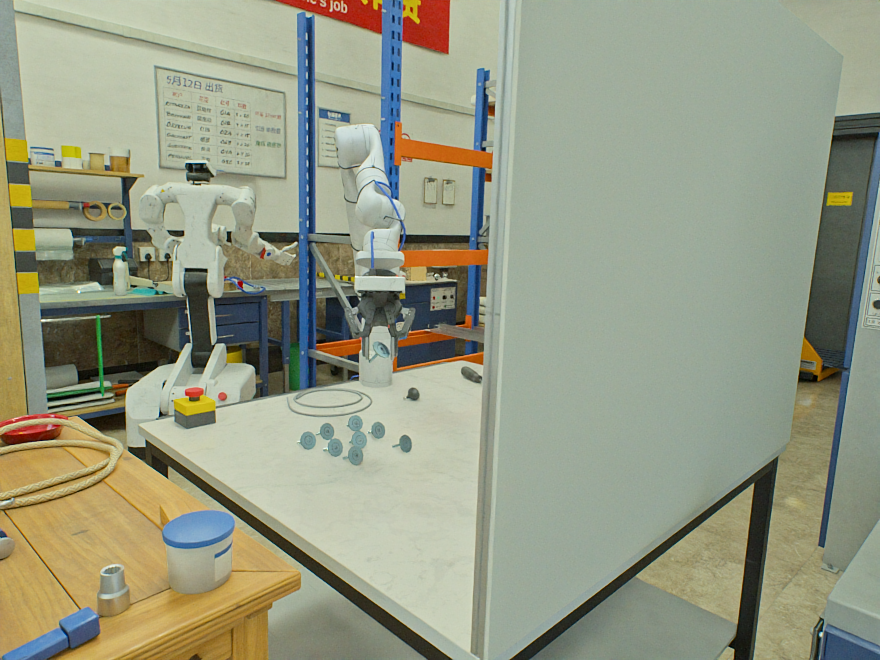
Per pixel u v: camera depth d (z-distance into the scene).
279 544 0.998
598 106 0.671
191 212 3.099
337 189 4.984
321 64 4.722
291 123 4.612
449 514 1.011
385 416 1.504
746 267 1.068
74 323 3.757
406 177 5.484
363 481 1.126
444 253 2.416
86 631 0.603
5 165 1.377
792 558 2.315
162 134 3.972
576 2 0.617
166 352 4.174
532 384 0.658
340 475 1.149
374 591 0.807
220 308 3.665
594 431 0.769
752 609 1.484
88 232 3.731
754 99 0.983
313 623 1.489
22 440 1.091
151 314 3.794
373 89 5.064
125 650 0.598
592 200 0.690
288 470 1.164
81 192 3.702
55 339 3.698
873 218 2.089
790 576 2.193
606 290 0.740
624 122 0.714
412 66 5.355
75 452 1.078
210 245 3.121
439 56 5.559
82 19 3.564
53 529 0.819
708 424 1.046
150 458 1.382
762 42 0.972
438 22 5.465
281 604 1.558
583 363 0.727
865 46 5.408
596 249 0.711
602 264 0.725
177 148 4.049
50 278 3.635
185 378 3.160
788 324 1.293
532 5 0.570
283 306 3.935
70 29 3.553
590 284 0.713
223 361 3.326
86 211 3.595
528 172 0.601
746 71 0.944
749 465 1.240
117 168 3.587
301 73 2.470
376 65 5.085
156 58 3.892
